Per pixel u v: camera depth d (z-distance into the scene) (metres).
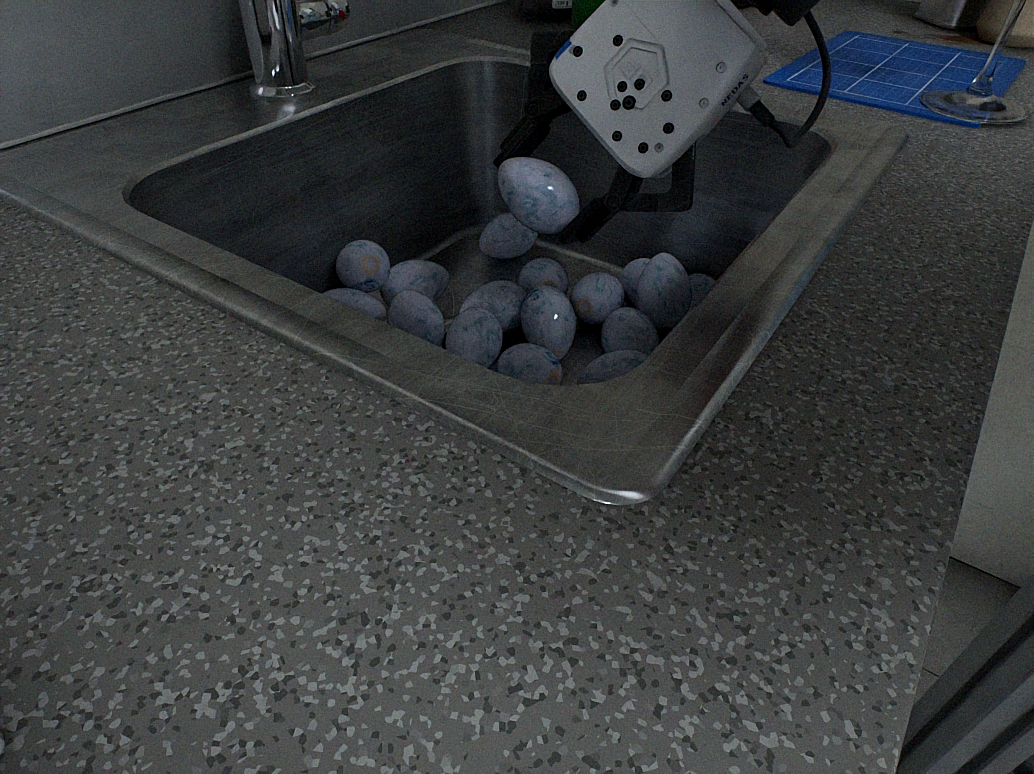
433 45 0.680
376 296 0.651
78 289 0.341
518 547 0.228
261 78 0.542
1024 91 0.608
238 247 0.523
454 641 0.202
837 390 0.291
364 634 0.203
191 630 0.203
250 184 0.513
